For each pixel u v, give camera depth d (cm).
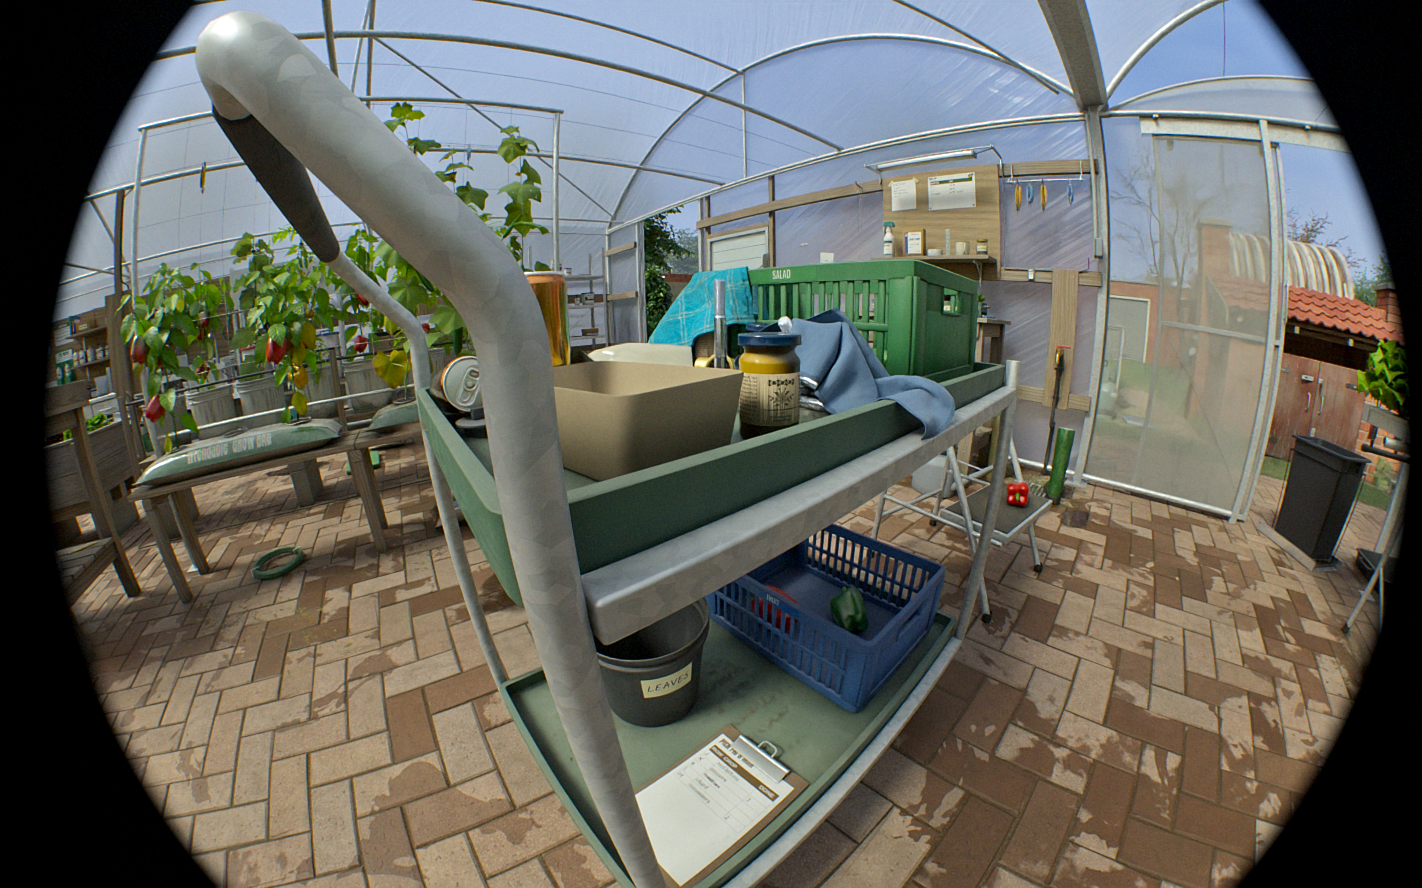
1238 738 41.7
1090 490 184.2
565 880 45.3
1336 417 140.8
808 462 28.1
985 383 56.9
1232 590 87.1
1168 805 38.3
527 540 13.6
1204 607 85.6
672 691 59.5
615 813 18.6
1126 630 88.6
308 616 95.8
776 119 222.8
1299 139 61.6
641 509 19.6
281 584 107.3
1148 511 153.8
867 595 92.3
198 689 52.7
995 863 43.0
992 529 71.6
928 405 38.9
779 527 22.8
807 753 56.5
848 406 40.7
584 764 17.2
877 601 90.4
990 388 59.7
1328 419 147.9
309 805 42.5
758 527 21.9
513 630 107.6
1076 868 36.1
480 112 277.8
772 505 24.4
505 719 77.7
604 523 18.3
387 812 48.4
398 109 128.9
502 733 73.9
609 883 46.1
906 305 46.7
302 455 114.1
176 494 88.9
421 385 51.0
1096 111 139.1
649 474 20.0
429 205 9.4
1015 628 101.0
